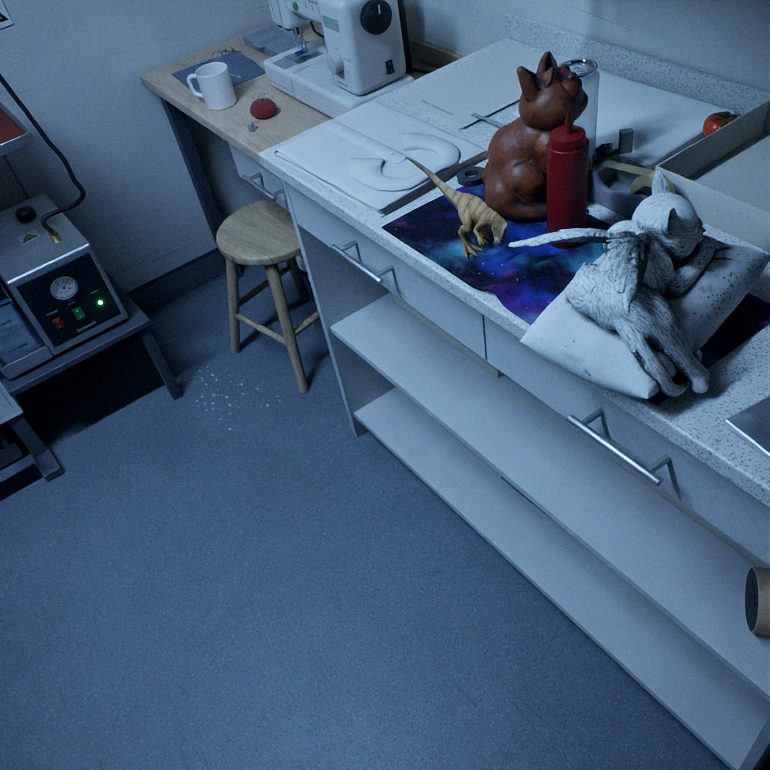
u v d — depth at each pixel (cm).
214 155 249.0
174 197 248.8
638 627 154.2
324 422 218.6
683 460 96.3
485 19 173.7
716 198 109.9
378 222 126.6
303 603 179.8
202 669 172.1
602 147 123.2
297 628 175.6
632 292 82.2
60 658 179.1
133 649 178.0
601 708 154.0
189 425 225.6
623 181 120.4
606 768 146.3
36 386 247.8
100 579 192.7
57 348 203.5
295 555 189.3
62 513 209.4
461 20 180.4
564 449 148.1
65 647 180.9
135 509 206.7
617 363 89.0
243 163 198.0
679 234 89.7
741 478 84.2
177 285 267.2
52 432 231.9
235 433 220.7
